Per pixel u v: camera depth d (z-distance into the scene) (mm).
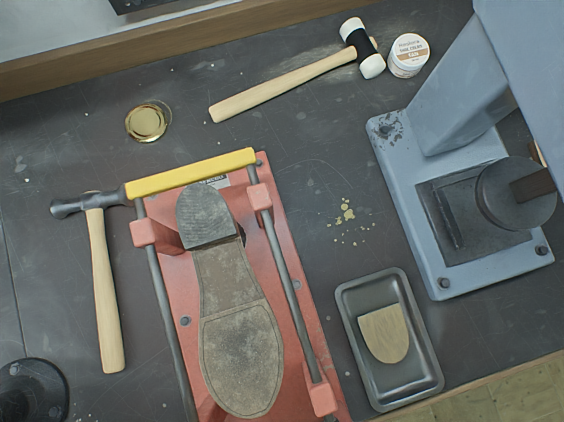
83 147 615
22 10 497
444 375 561
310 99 641
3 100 620
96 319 564
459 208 563
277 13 625
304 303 565
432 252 561
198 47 645
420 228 568
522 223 446
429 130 538
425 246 562
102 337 539
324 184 613
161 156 615
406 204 574
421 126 557
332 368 548
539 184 402
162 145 619
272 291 567
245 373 415
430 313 578
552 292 589
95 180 605
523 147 634
